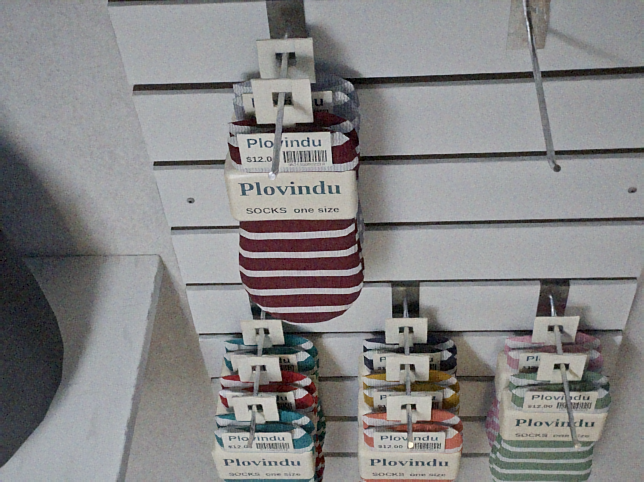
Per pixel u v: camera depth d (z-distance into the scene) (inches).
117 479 28.98
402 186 30.48
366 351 35.72
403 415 32.60
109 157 31.15
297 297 29.75
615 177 29.86
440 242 32.40
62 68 28.52
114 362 31.69
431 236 32.19
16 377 27.24
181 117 28.69
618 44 26.18
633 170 29.61
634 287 33.77
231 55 26.91
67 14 27.10
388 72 27.13
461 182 30.25
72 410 30.62
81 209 33.05
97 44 27.82
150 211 32.98
